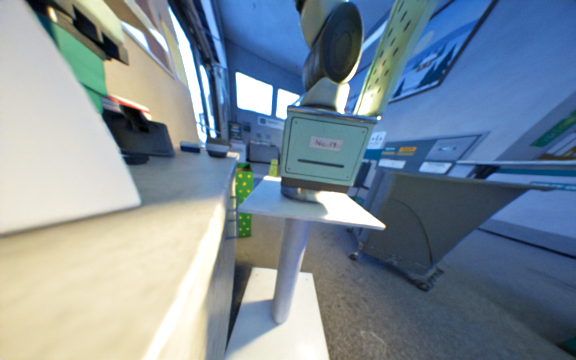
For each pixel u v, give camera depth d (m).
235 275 0.892
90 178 0.080
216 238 0.102
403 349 0.718
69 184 0.076
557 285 1.442
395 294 0.958
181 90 1.159
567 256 1.989
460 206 0.809
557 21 2.296
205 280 0.075
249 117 6.345
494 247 1.874
